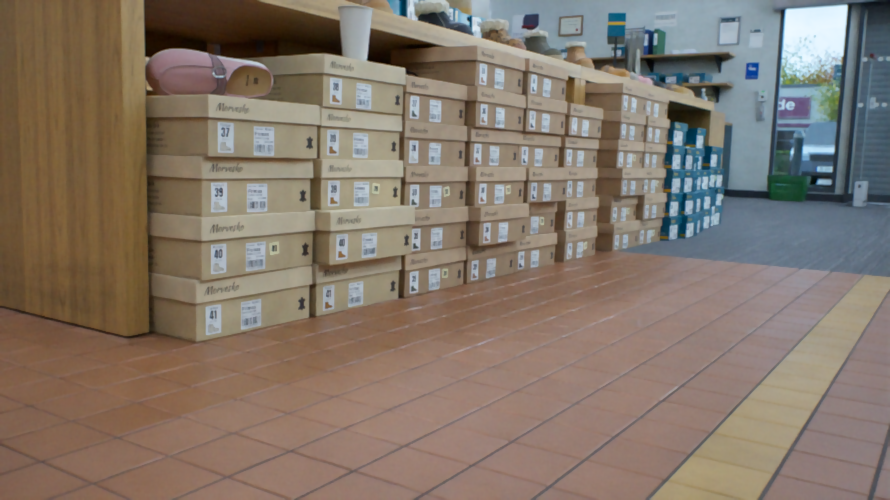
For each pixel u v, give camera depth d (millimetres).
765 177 9470
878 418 1257
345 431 1126
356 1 2517
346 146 1937
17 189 1812
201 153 1572
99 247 1655
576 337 1766
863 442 1145
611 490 952
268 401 1251
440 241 2302
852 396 1373
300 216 1815
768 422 1221
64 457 1003
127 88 1577
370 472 984
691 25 9794
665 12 9953
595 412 1245
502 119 2526
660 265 3040
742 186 9625
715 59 9449
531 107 2672
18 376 1345
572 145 3059
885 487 986
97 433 1090
